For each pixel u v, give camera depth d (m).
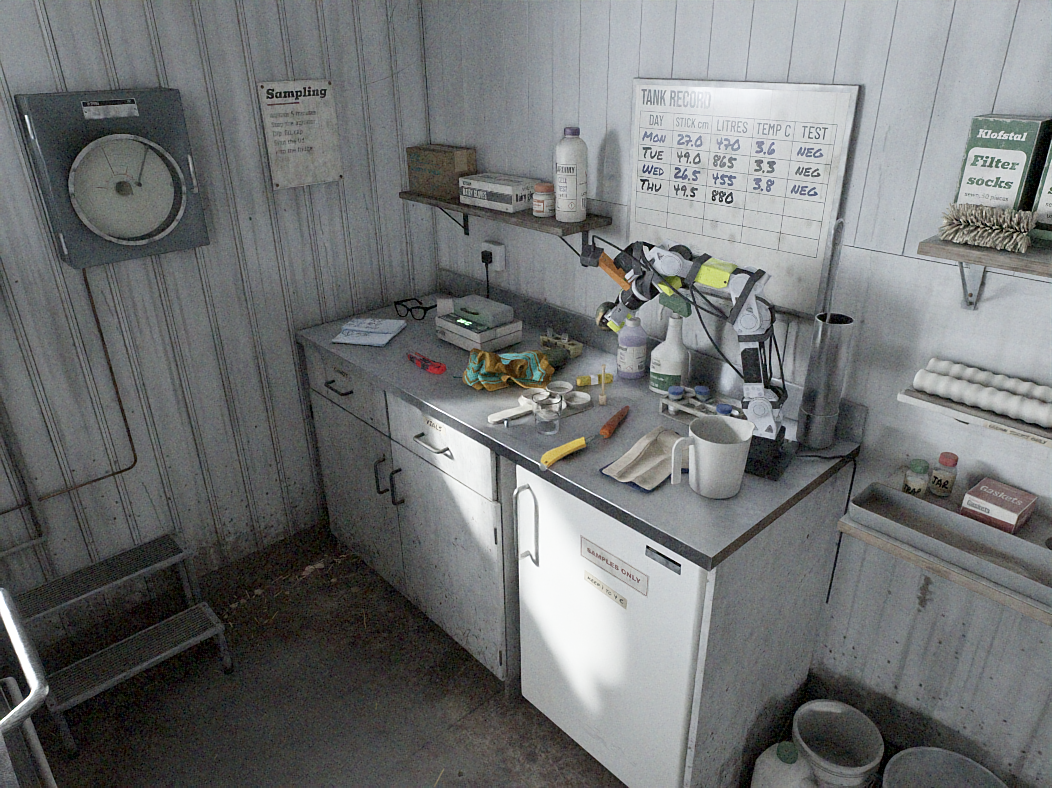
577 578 1.739
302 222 2.327
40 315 1.914
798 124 1.571
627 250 1.589
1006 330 1.412
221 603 2.549
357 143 2.371
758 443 1.601
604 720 1.838
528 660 2.026
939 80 1.368
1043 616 1.227
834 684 1.974
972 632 1.646
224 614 2.500
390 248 2.578
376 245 2.536
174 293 2.126
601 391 1.962
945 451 1.568
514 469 1.845
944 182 1.412
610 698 1.789
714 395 1.931
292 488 2.608
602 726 1.853
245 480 2.465
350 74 2.284
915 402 1.422
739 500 1.494
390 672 2.260
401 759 1.986
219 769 1.966
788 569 1.640
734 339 1.873
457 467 1.923
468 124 2.376
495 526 1.873
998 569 1.272
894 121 1.444
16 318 1.875
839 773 1.746
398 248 2.601
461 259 2.623
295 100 2.184
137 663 2.058
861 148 1.506
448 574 2.146
